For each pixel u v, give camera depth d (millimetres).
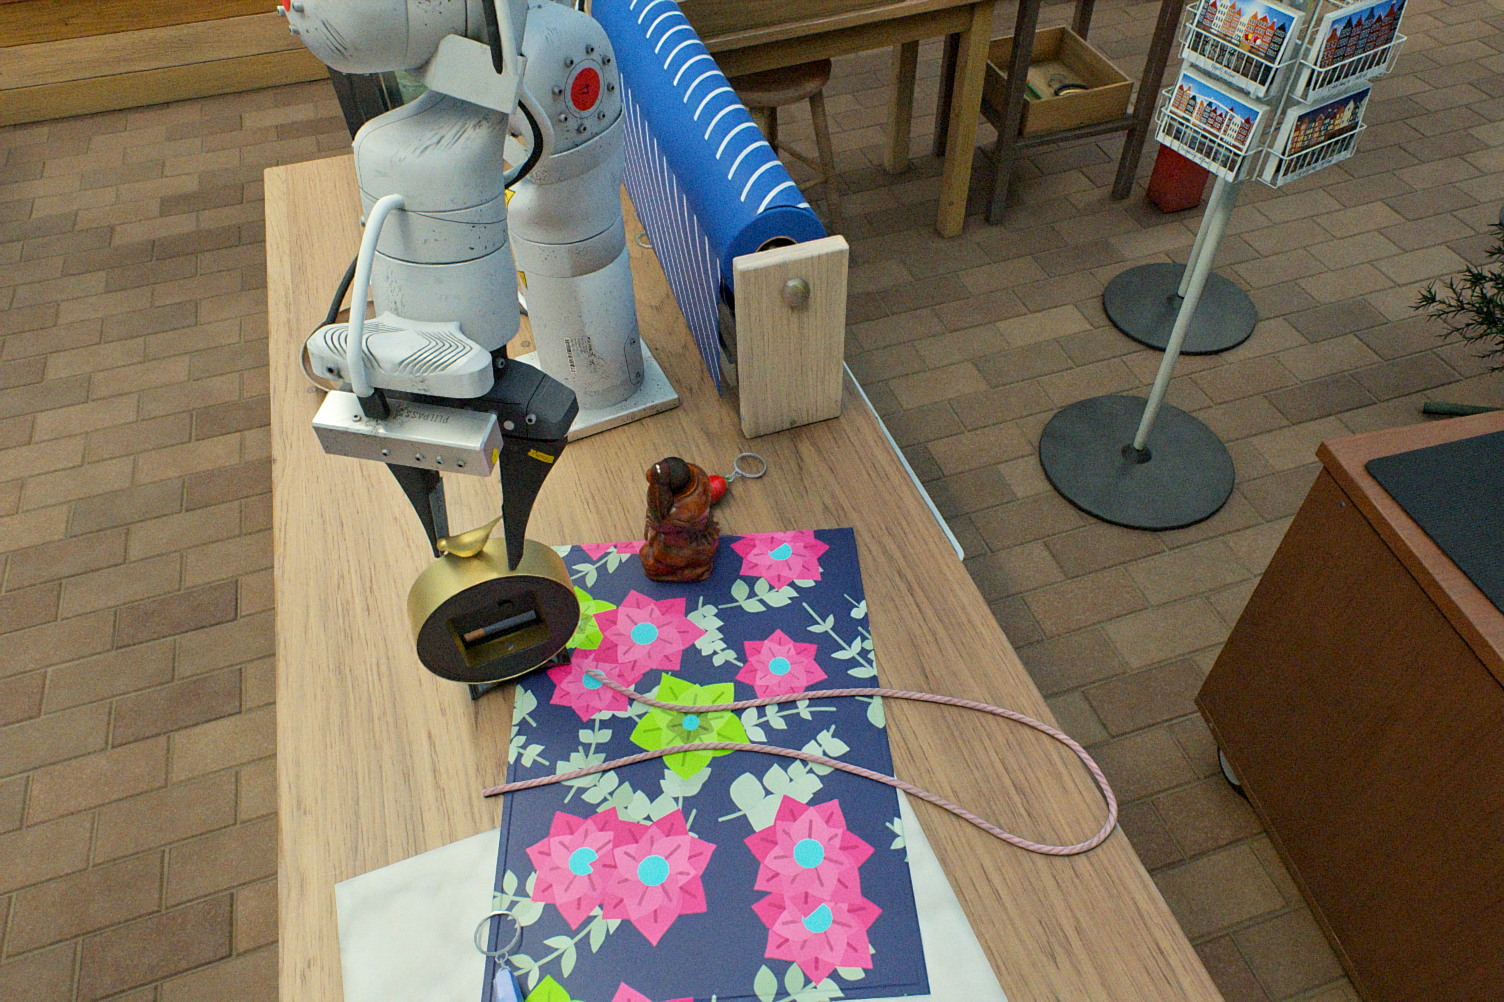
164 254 2707
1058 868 653
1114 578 1928
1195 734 1711
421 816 687
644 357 972
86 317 2537
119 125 3161
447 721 734
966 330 2422
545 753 713
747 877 652
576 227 790
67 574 2002
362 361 508
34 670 1861
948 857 659
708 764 704
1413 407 2208
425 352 508
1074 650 1825
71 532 2074
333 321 595
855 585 802
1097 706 1750
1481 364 2292
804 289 806
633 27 1044
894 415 2241
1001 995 604
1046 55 2805
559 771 704
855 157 2947
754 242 821
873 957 618
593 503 870
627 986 611
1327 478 1221
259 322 2510
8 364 2425
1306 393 2246
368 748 722
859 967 614
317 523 863
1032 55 2792
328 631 789
